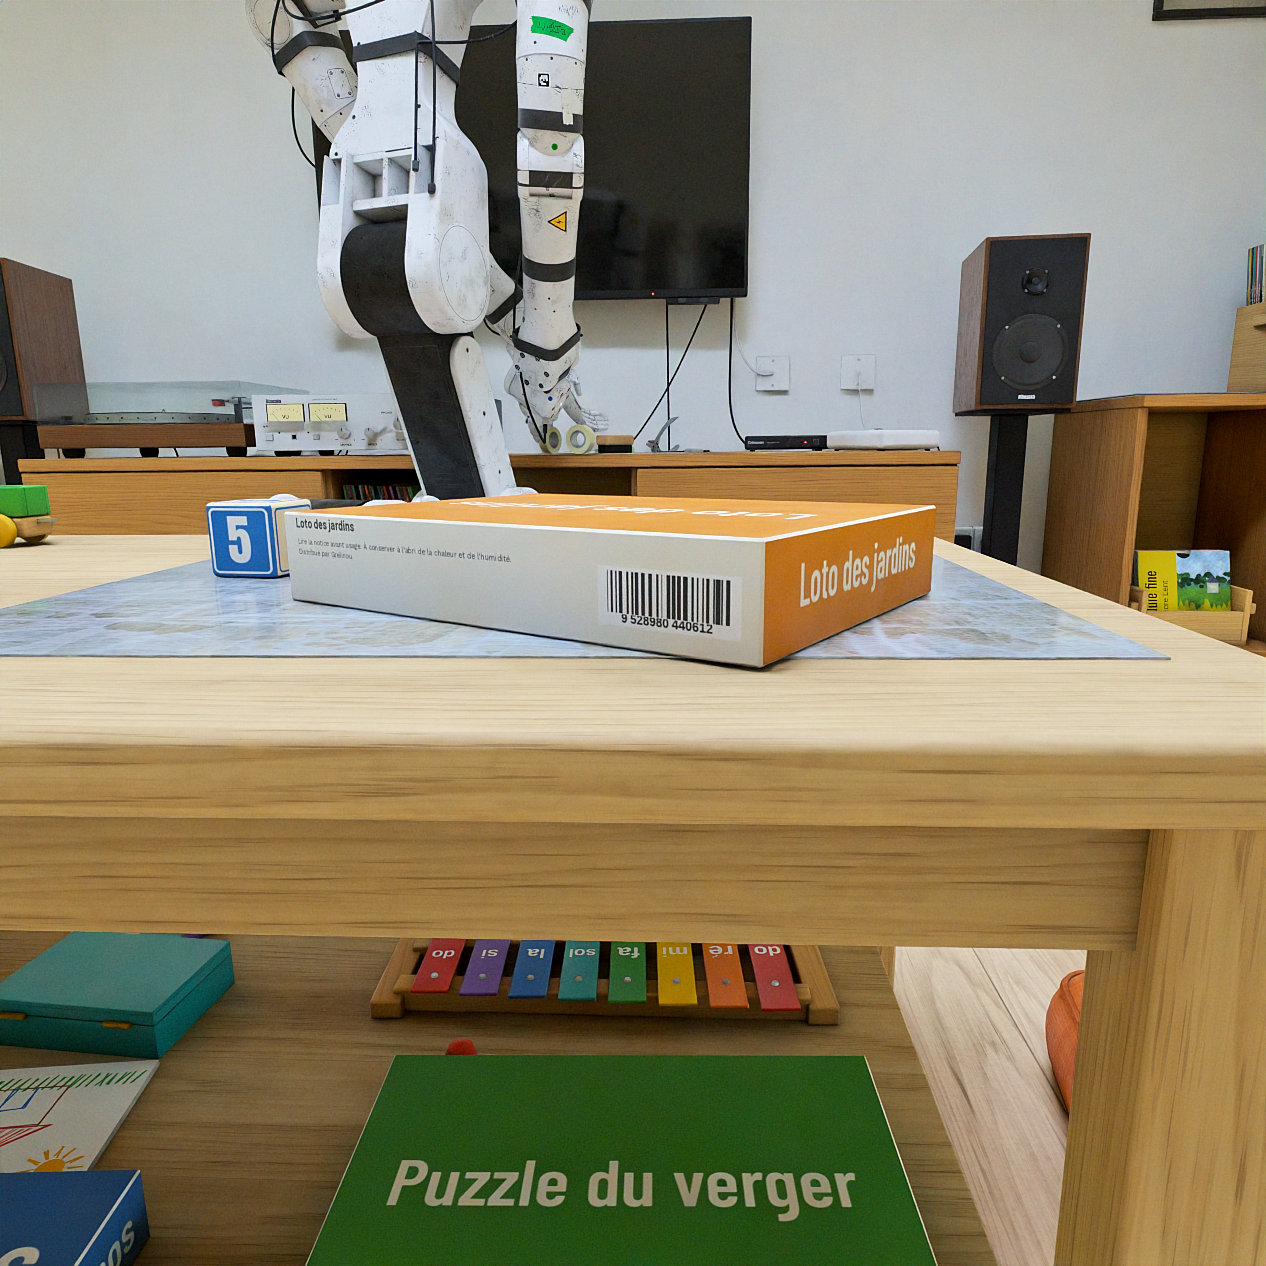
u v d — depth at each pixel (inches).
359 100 48.82
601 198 77.14
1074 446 77.88
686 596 11.14
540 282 52.90
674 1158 17.07
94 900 10.55
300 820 10.20
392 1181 16.60
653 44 74.43
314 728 8.81
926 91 77.63
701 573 10.95
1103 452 72.48
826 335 82.27
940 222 79.78
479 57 75.28
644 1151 17.25
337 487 68.70
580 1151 17.27
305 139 80.92
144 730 8.85
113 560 22.43
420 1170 16.85
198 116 80.95
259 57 79.67
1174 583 73.52
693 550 10.96
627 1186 16.44
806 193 79.82
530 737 8.63
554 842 10.11
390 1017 24.12
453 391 52.47
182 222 82.96
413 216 47.11
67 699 9.88
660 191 76.79
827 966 26.39
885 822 8.60
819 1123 17.92
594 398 84.48
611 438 69.93
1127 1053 10.22
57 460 67.48
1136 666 10.89
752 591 10.59
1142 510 83.15
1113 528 70.77
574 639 12.33
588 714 9.15
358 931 10.47
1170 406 66.04
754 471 65.19
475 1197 16.23
